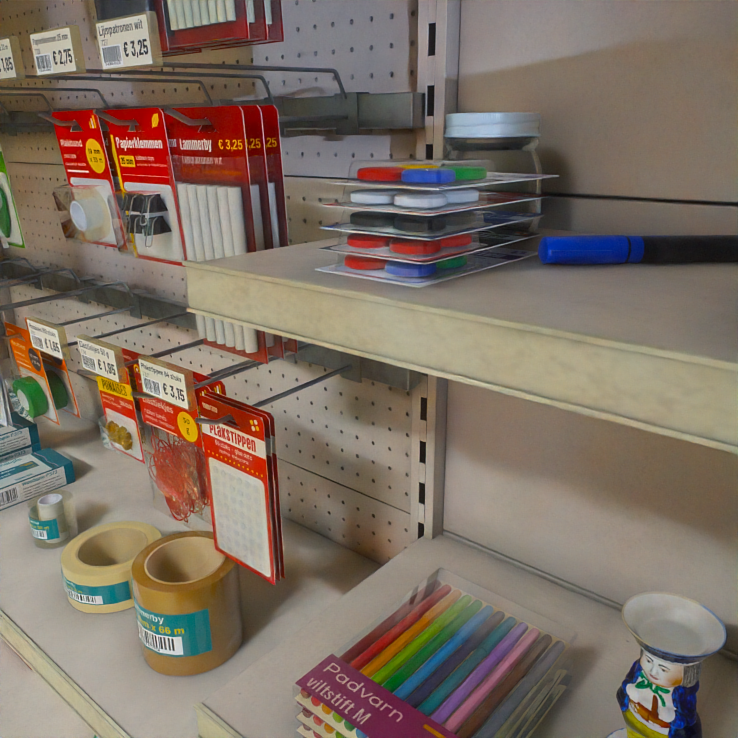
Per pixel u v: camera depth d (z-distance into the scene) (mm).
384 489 802
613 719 517
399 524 801
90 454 1129
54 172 1115
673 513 579
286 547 872
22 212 1228
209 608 651
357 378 718
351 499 845
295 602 770
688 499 567
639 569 613
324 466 862
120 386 722
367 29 653
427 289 363
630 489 599
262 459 588
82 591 746
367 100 619
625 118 522
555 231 566
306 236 778
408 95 590
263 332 556
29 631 728
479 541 728
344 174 718
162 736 600
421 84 607
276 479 604
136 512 955
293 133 750
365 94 620
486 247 408
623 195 538
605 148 538
